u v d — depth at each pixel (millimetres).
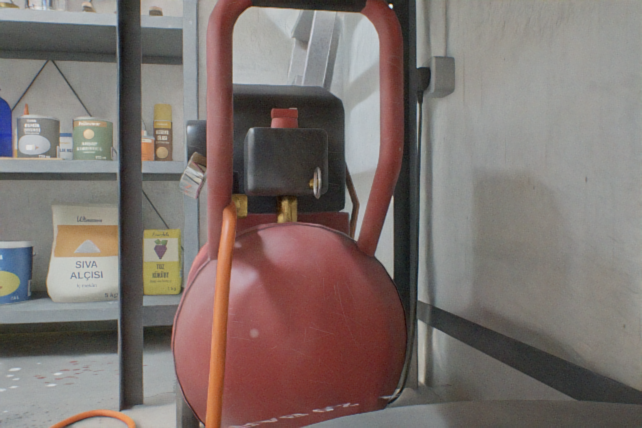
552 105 791
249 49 1962
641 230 630
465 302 1062
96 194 1876
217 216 541
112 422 1047
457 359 1099
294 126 648
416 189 1204
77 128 1550
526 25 853
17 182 1833
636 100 636
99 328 1878
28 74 1838
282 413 546
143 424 1036
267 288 545
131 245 1139
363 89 1754
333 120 724
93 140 1548
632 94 642
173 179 1905
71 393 1218
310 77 1417
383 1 519
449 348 1134
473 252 1029
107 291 1612
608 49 680
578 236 737
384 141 521
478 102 1006
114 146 1885
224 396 541
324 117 722
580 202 733
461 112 1074
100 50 1829
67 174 1848
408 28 1238
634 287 641
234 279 555
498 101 937
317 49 1420
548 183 801
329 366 549
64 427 1024
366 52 1720
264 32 1971
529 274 849
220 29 491
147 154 1576
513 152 892
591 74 710
